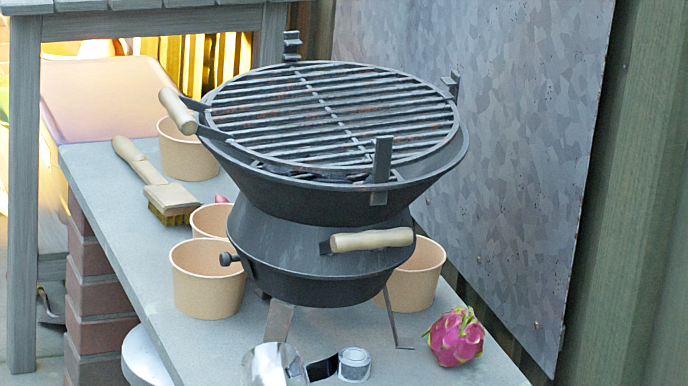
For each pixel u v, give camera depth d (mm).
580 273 2383
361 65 2507
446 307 2629
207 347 2473
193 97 3976
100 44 3654
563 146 2333
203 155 2900
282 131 2326
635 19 2190
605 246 2258
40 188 3428
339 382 2424
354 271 2341
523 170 2444
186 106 2342
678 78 2083
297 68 2489
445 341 2425
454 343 2421
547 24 2346
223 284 2511
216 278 2498
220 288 2513
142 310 2570
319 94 2528
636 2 2186
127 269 2648
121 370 3103
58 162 3009
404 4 2772
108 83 3477
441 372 2469
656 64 2111
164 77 3520
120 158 2975
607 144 2284
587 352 2325
